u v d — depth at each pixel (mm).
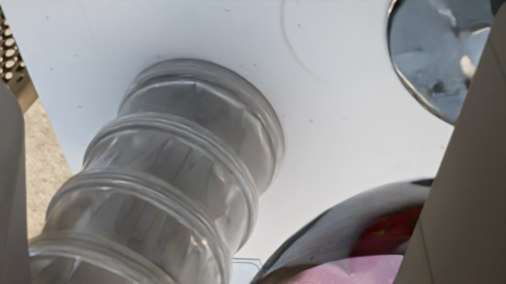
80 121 434
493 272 76
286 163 409
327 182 409
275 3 359
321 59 369
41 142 1556
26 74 643
